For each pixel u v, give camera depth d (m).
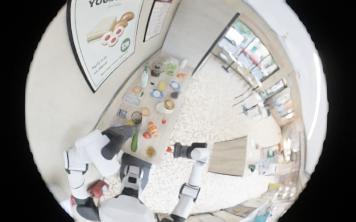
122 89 0.708
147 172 1.164
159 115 0.833
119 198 0.277
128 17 0.292
